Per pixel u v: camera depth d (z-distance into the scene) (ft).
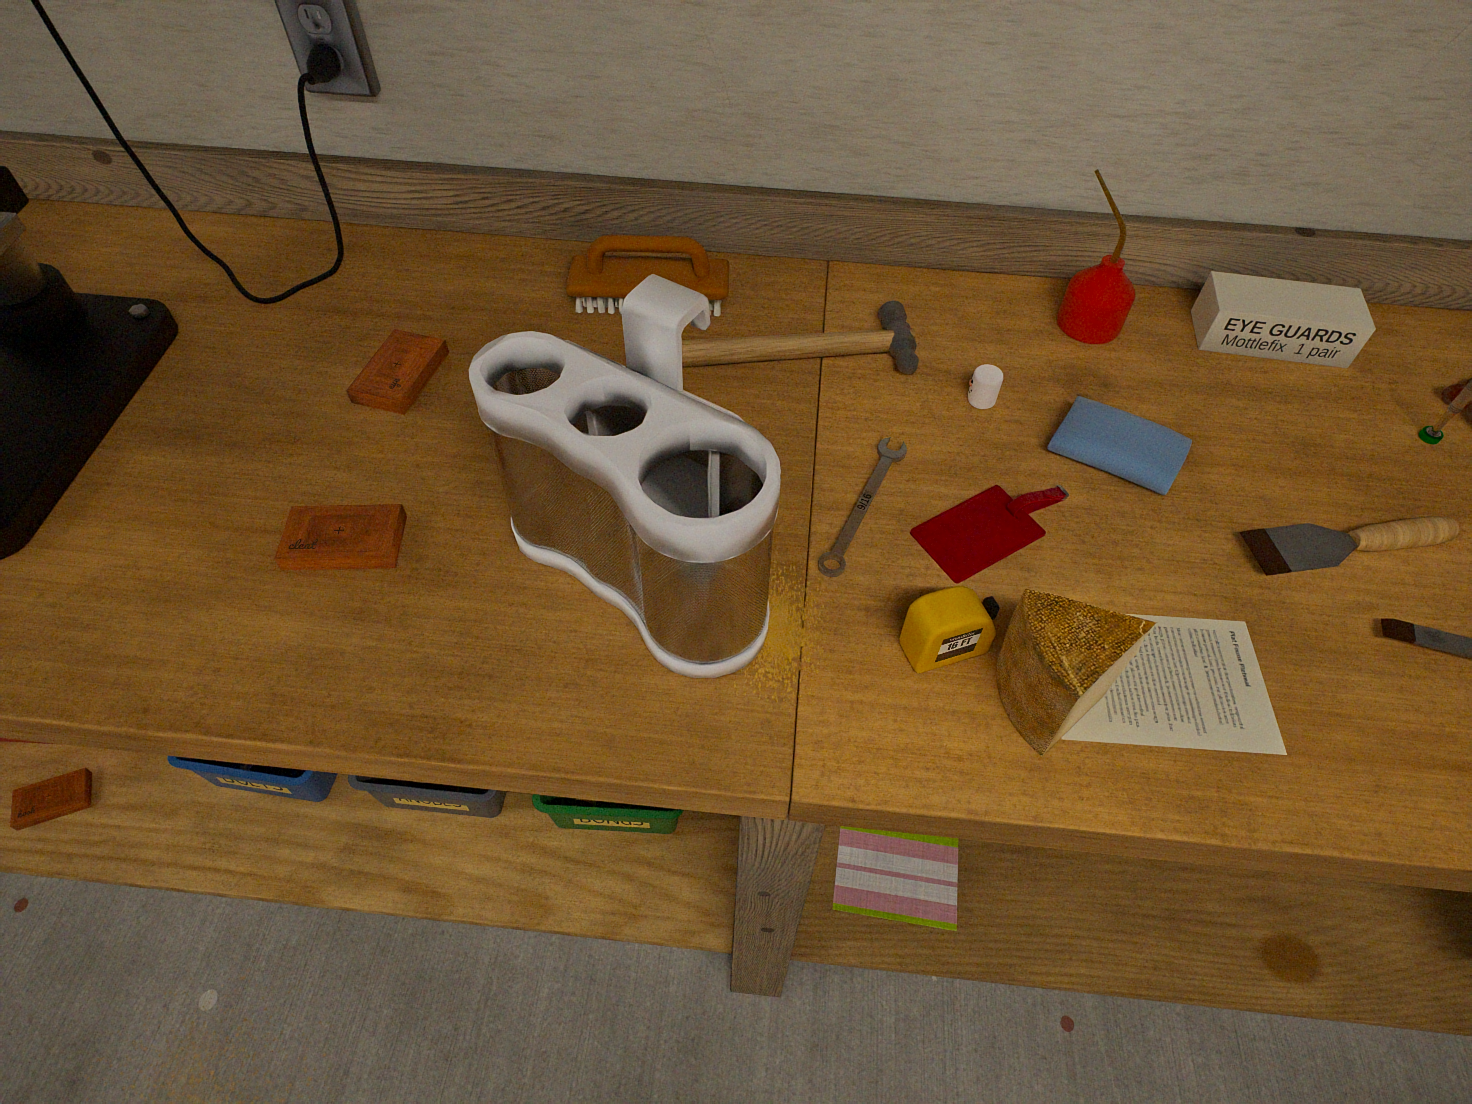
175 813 4.508
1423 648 2.592
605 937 4.219
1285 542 2.755
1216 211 3.372
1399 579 2.737
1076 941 4.232
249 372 3.172
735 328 3.364
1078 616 2.225
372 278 3.497
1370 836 2.261
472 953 4.825
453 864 4.386
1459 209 3.274
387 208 3.625
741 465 2.268
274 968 4.762
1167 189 3.324
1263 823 2.275
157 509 2.801
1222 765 2.366
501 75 3.235
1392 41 2.867
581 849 4.442
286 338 3.282
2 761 4.651
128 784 4.592
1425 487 2.961
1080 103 3.112
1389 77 2.950
